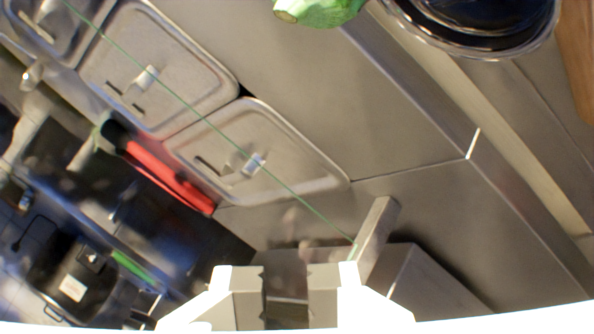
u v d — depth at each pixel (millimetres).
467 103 564
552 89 481
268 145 714
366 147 612
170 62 658
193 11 554
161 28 604
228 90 642
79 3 642
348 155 644
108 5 609
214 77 639
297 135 651
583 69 390
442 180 592
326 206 786
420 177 608
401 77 505
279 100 618
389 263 722
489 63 498
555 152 547
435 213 656
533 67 472
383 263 732
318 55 520
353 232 815
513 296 739
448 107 533
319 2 324
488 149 557
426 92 520
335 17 335
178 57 640
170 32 597
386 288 692
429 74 526
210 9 538
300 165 717
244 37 551
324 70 535
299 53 531
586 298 643
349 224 799
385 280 704
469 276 753
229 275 163
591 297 642
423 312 706
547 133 531
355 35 483
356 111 565
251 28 534
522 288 706
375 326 134
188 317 140
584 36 367
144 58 680
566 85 467
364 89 529
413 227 713
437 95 527
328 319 159
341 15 333
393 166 617
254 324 159
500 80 508
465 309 748
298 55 535
